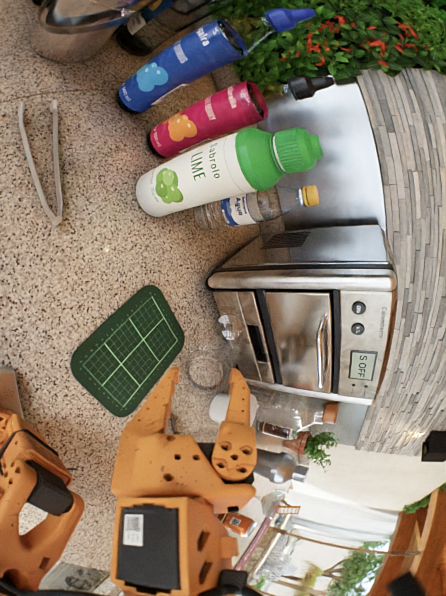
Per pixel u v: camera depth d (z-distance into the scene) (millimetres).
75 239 240
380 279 258
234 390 147
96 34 123
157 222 344
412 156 321
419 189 351
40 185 180
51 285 219
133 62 241
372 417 781
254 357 464
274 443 846
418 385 590
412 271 457
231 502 82
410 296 486
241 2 218
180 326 393
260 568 2012
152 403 128
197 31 140
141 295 325
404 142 313
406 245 436
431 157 293
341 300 304
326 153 438
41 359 209
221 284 401
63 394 229
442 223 352
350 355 341
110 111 241
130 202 299
